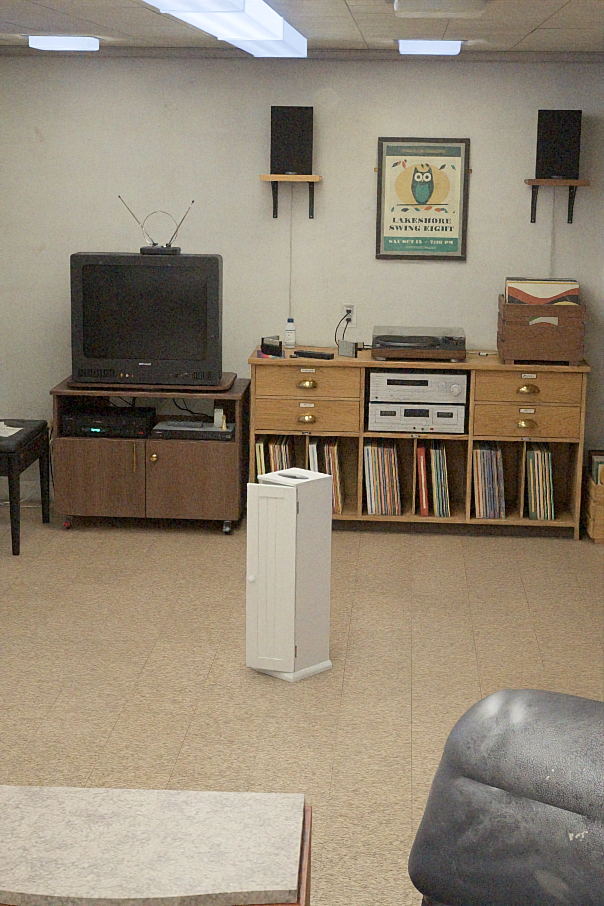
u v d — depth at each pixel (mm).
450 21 5215
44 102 7273
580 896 1909
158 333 6884
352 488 7509
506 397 6961
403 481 7485
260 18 4384
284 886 2304
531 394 6950
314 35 6104
